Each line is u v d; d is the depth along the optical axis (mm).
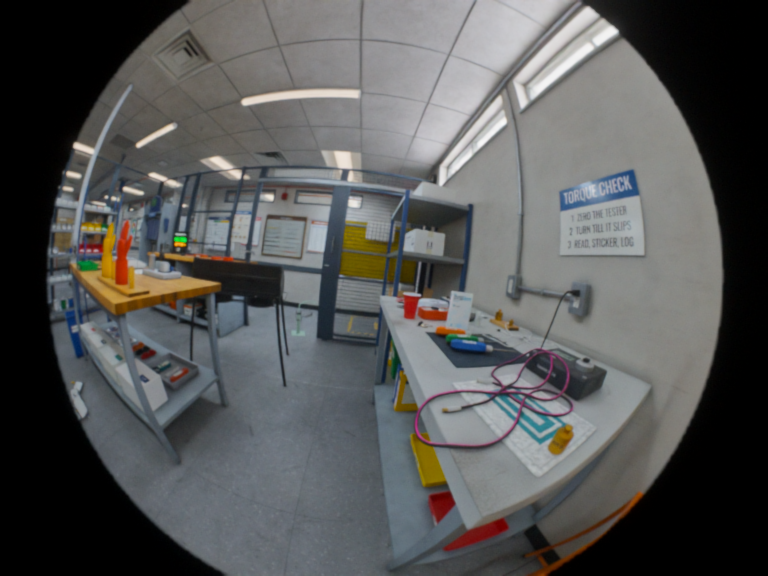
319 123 1844
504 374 410
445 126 1716
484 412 268
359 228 2691
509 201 1082
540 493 93
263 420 1013
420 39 706
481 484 130
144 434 313
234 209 2413
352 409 1376
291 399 1335
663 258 189
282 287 1732
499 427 226
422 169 2845
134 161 1313
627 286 343
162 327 1577
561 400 266
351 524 432
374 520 470
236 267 1377
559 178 660
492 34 500
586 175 497
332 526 401
